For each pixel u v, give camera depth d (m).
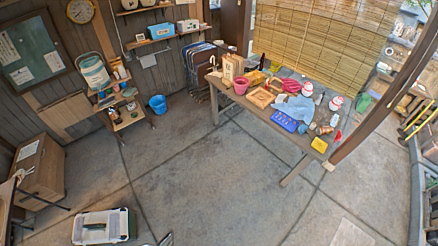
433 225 0.449
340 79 1.039
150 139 1.708
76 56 1.151
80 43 1.132
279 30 1.312
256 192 1.246
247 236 0.921
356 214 0.928
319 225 0.927
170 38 1.741
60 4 0.841
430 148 1.028
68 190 0.989
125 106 1.802
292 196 1.187
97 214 0.767
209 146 1.683
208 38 2.287
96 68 1.179
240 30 1.635
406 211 0.778
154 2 1.369
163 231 0.913
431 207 0.598
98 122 1.621
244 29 1.595
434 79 1.337
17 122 0.823
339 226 0.881
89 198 0.997
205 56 1.954
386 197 0.970
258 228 0.972
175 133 1.814
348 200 1.058
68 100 1.193
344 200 1.068
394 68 1.873
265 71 1.541
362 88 2.489
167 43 1.885
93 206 0.947
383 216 0.830
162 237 0.871
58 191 0.856
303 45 1.188
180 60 2.173
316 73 1.198
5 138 0.727
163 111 2.062
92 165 1.296
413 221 0.648
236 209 1.116
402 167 1.187
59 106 1.131
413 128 1.499
